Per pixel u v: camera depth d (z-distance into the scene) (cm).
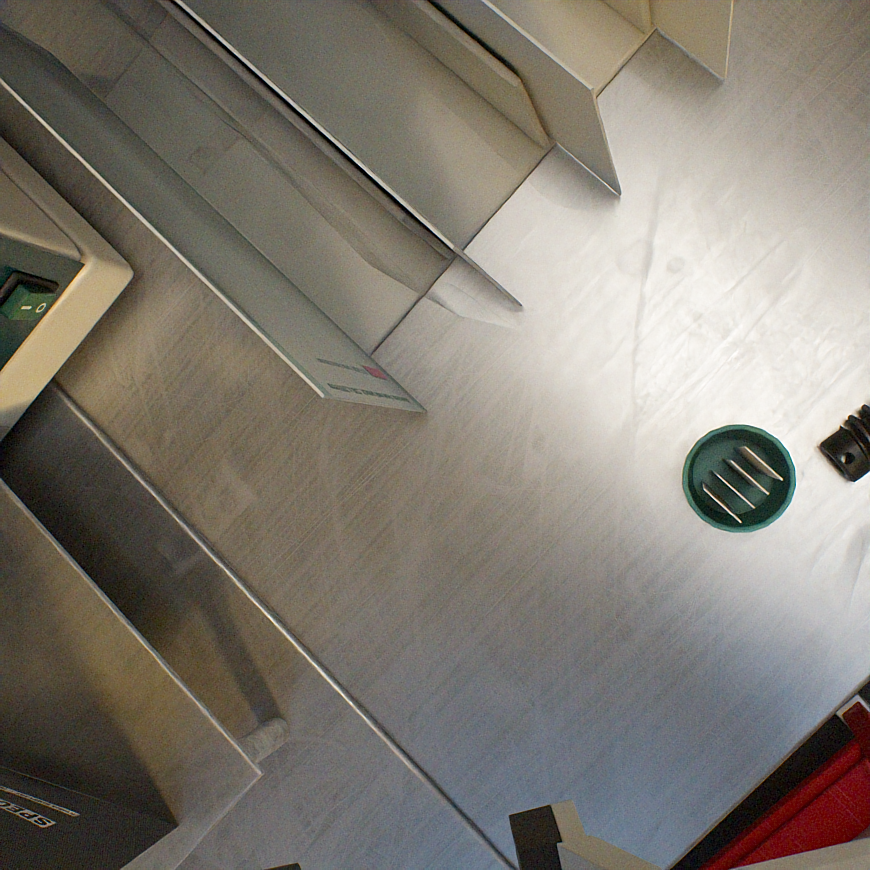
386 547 46.0
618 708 43.1
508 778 44.3
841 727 123.8
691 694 42.3
